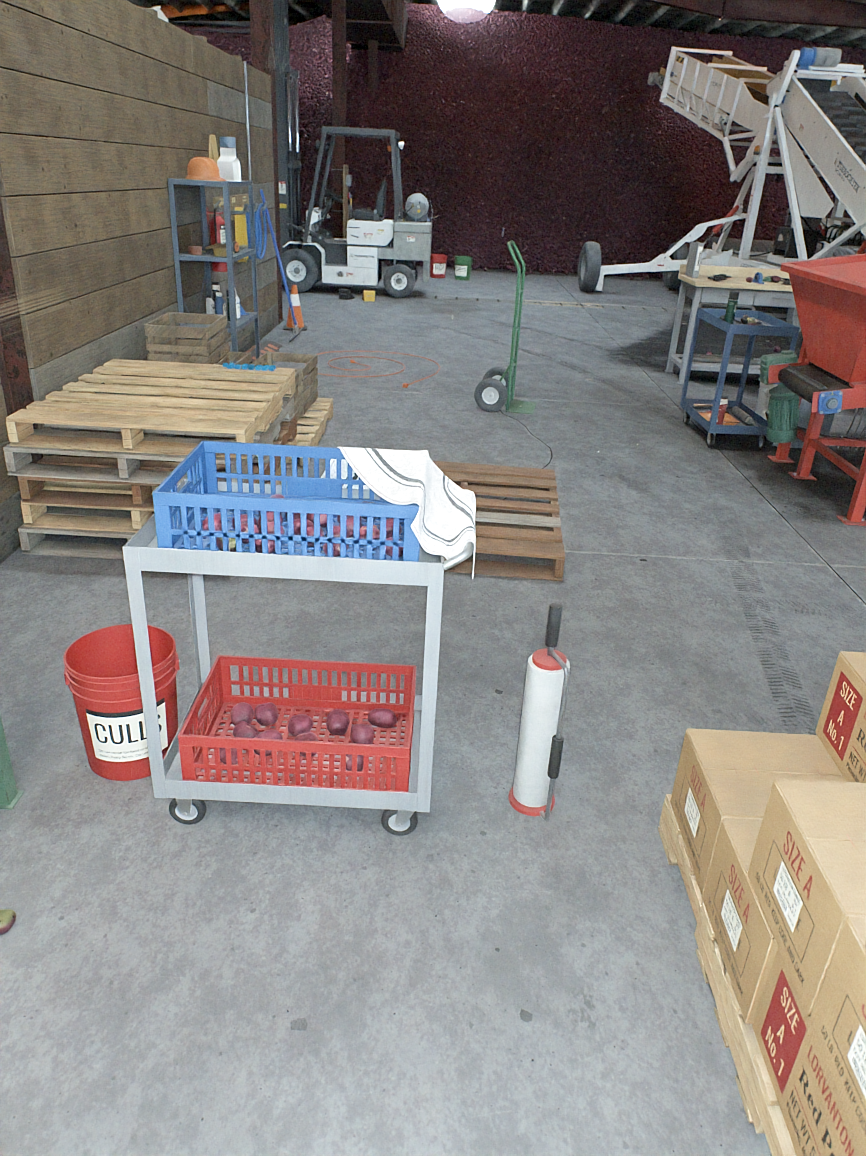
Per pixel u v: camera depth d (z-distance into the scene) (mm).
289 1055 1698
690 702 2931
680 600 3647
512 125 18622
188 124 5872
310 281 11668
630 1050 1745
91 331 4452
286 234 11581
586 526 4372
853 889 1354
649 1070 1707
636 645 3273
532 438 5794
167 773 2269
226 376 4350
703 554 4117
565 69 19736
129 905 2018
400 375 7365
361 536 2030
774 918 1567
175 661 2414
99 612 3298
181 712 2730
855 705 1967
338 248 11694
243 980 1848
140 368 4417
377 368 7577
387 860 2190
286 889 2086
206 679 2372
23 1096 1598
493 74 19677
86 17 4193
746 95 13140
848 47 21213
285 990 1831
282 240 11616
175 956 1895
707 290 7270
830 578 3933
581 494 4812
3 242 3551
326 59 19901
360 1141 1555
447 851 2230
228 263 5701
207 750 2153
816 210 10768
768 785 1965
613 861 2227
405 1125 1585
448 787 2462
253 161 7813
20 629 3151
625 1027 1791
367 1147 1546
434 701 2035
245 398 4009
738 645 3313
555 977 1895
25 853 2150
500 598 3579
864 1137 1221
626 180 17531
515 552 3722
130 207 4898
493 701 2876
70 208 4131
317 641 3180
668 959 1954
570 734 2727
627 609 3545
